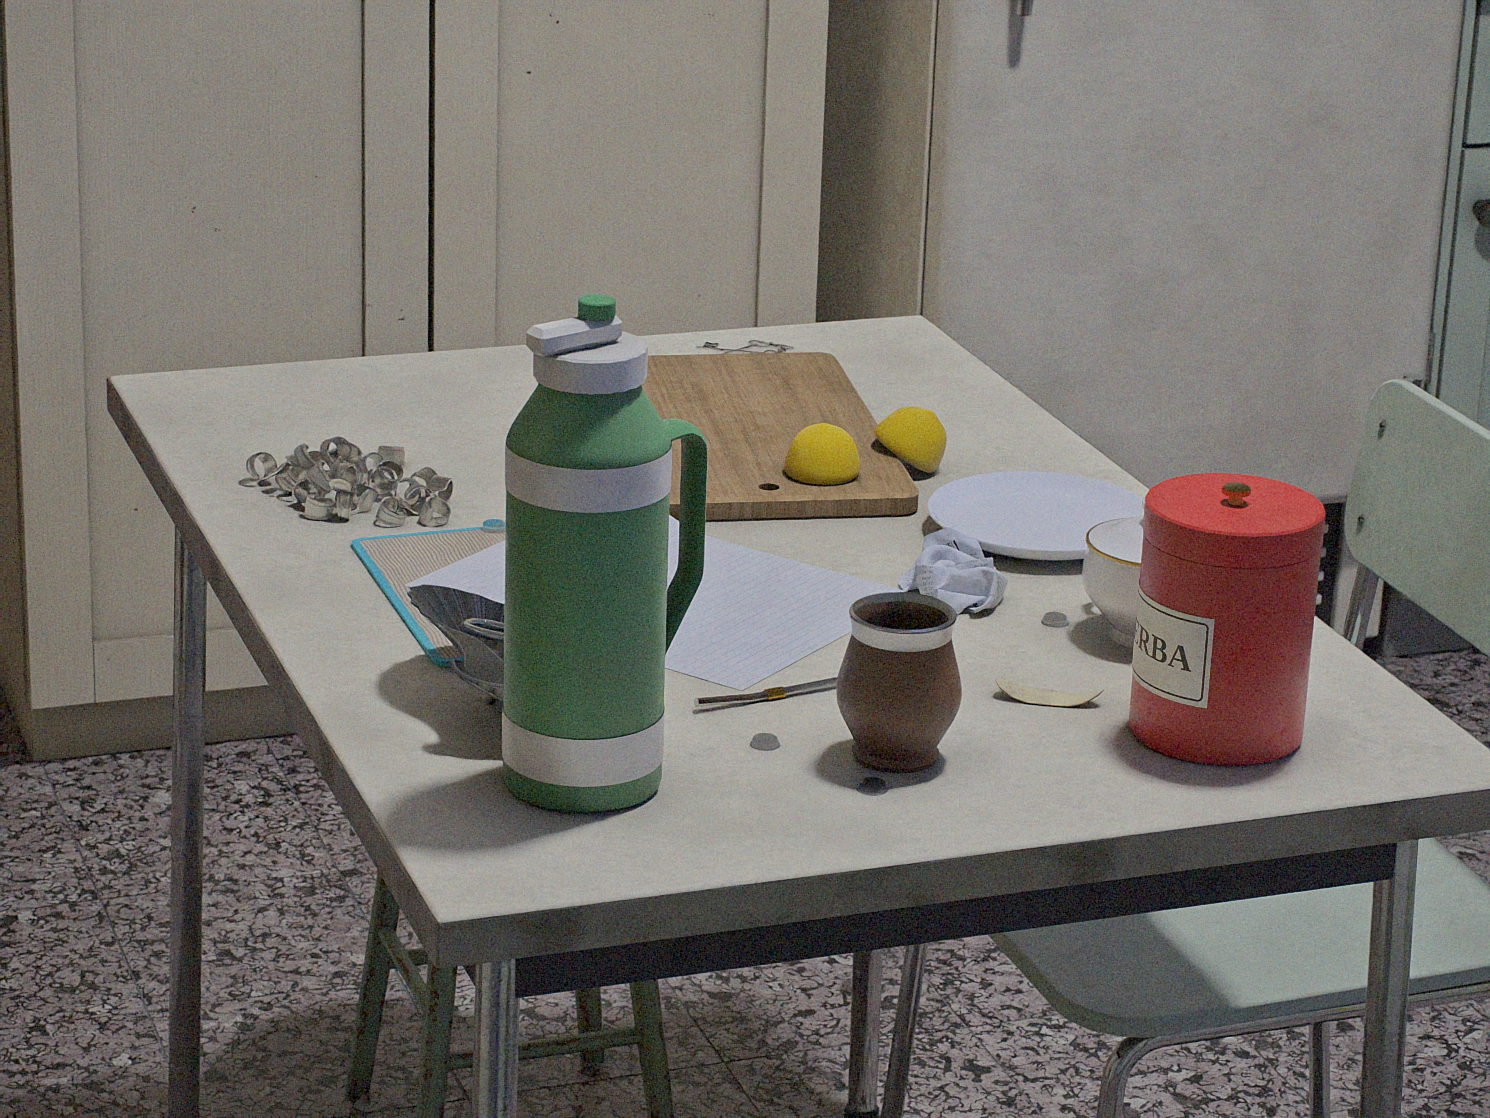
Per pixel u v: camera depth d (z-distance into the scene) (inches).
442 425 110.76
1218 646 87.74
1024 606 98.41
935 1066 136.04
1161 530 87.78
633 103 155.71
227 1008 138.36
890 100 157.82
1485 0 161.70
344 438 105.26
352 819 86.63
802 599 98.28
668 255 158.73
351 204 152.99
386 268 154.18
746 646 95.04
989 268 154.64
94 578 154.91
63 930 143.91
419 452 108.39
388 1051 135.67
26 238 148.43
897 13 156.16
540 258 156.74
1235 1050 137.96
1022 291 155.46
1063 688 93.18
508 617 84.52
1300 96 156.67
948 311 155.05
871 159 160.55
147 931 144.09
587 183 156.27
